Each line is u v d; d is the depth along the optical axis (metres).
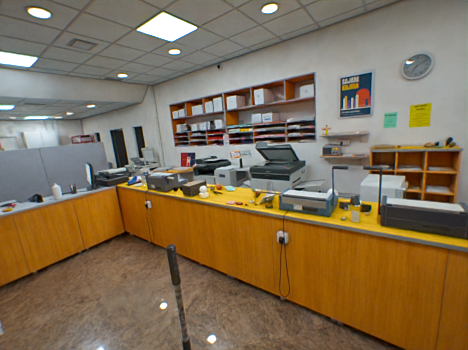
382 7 2.816
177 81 5.362
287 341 1.630
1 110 5.503
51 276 2.720
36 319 2.066
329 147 3.445
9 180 3.839
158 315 1.978
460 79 2.539
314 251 1.682
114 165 8.134
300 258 1.770
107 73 4.526
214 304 2.046
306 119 3.709
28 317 2.100
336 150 3.398
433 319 1.306
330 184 3.681
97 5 2.238
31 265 2.730
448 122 2.672
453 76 2.567
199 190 2.574
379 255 1.410
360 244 1.466
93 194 3.263
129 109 6.710
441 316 1.278
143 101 6.185
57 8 2.232
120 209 3.643
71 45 3.066
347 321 1.639
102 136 8.230
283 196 1.841
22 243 2.653
